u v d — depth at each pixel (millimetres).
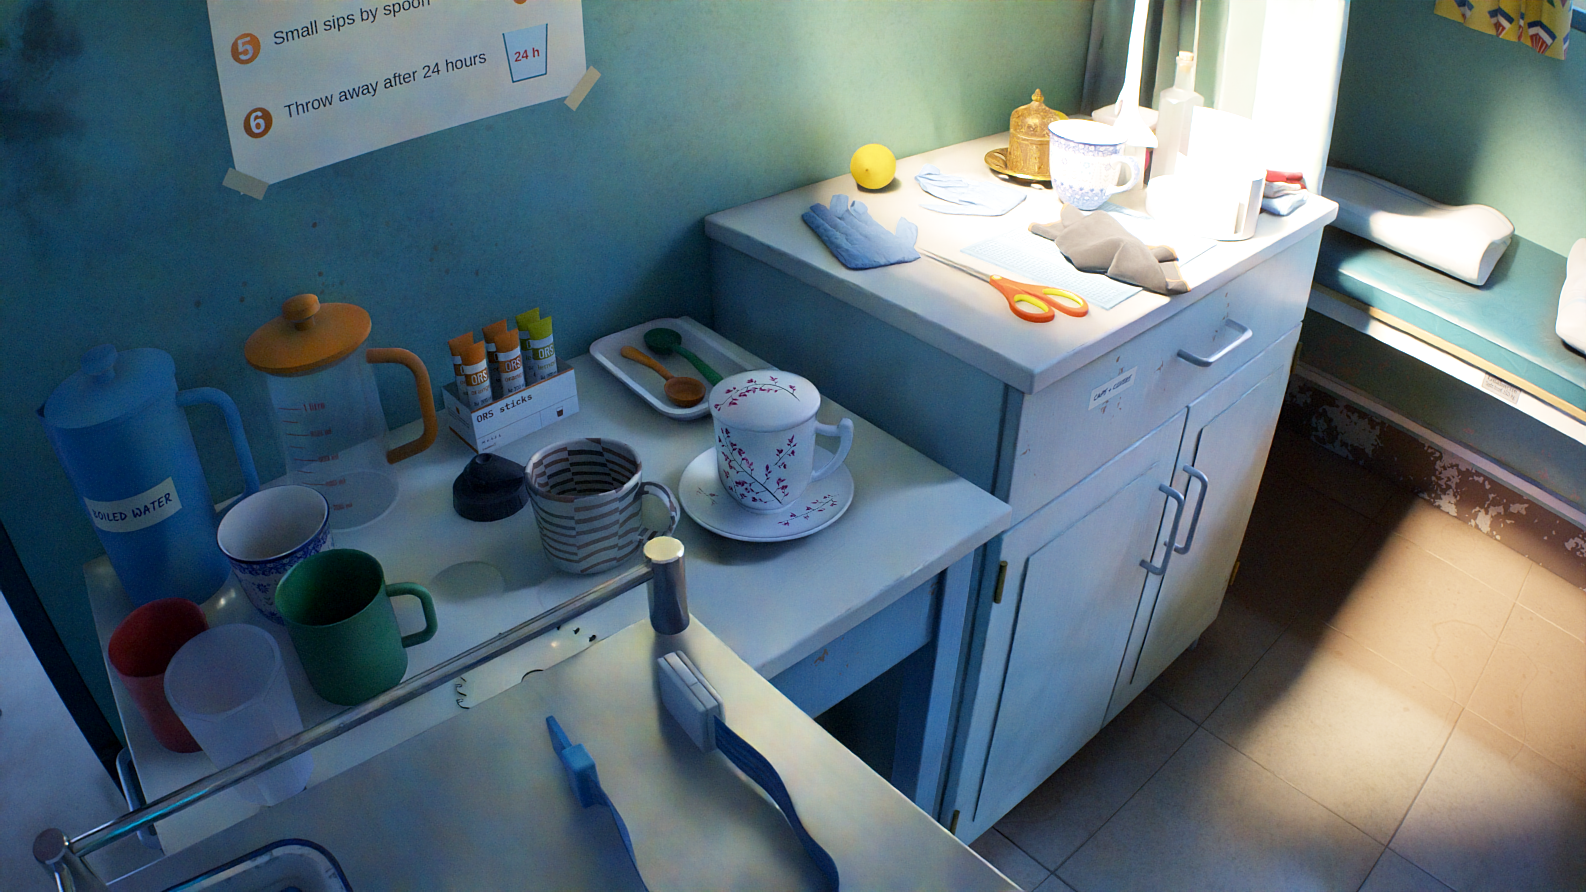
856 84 1207
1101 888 1314
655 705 533
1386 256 1478
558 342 1086
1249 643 1714
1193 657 1696
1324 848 1320
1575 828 1240
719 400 812
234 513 720
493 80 902
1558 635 1636
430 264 944
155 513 692
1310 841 1336
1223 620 1770
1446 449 1964
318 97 795
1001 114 1411
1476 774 1387
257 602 701
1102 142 1157
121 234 721
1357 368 2098
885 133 1275
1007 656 1091
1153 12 1416
